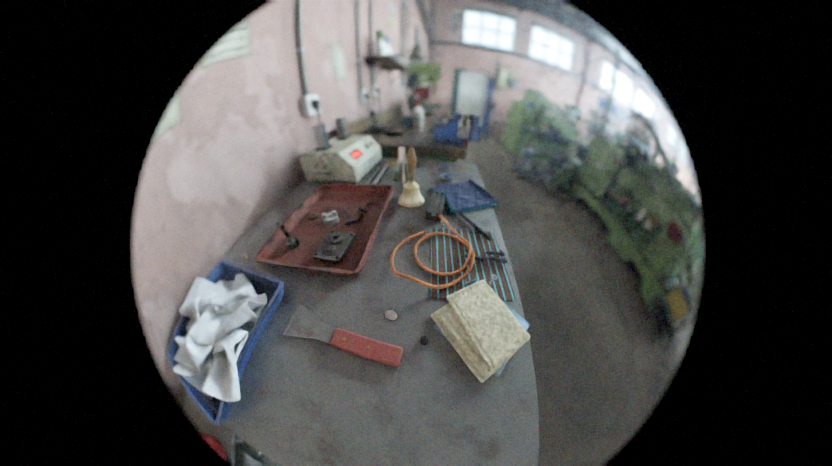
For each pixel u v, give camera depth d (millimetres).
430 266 351
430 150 815
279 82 397
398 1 964
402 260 360
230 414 126
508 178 2651
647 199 1050
